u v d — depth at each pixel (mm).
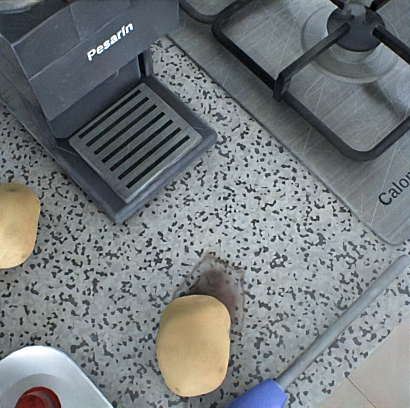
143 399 421
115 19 344
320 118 508
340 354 432
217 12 557
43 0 294
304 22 551
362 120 507
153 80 507
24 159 502
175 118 482
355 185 481
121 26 354
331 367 428
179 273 459
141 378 427
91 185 467
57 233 474
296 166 496
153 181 465
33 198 451
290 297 450
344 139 499
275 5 560
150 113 484
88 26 330
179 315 403
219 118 516
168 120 481
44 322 444
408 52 485
